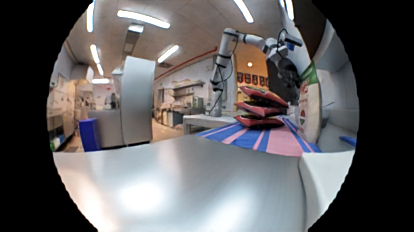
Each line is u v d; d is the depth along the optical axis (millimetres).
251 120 255
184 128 786
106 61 2010
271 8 604
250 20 1079
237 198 50
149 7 752
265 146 140
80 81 1471
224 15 1142
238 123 382
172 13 1062
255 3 648
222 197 53
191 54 2875
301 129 152
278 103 232
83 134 587
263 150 127
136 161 89
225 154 128
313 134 102
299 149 100
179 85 3898
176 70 4390
